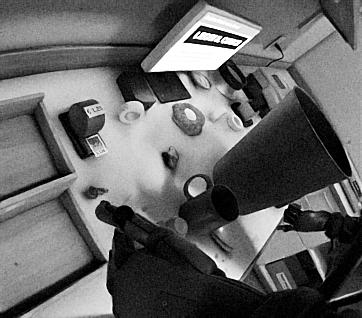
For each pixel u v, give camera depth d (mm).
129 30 583
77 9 419
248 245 678
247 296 112
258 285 1982
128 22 552
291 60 1872
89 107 457
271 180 587
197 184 661
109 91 613
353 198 1552
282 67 1848
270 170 576
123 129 588
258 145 587
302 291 97
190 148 708
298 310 84
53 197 392
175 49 569
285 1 839
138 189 540
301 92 598
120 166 537
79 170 471
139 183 549
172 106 740
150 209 536
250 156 605
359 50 1603
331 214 565
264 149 574
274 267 1906
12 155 345
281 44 1348
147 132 633
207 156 740
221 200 588
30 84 473
